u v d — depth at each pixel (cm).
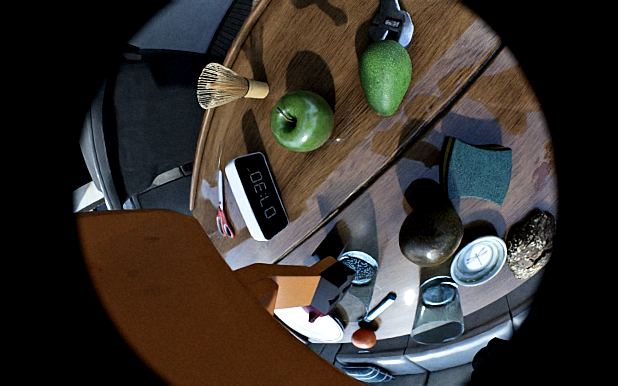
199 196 50.7
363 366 91.4
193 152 83.9
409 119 17.8
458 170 14.8
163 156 65.4
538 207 10.5
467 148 13.5
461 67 11.9
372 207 24.2
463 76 12.3
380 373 83.9
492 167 12.4
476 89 12.0
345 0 14.1
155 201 115.5
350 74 19.0
